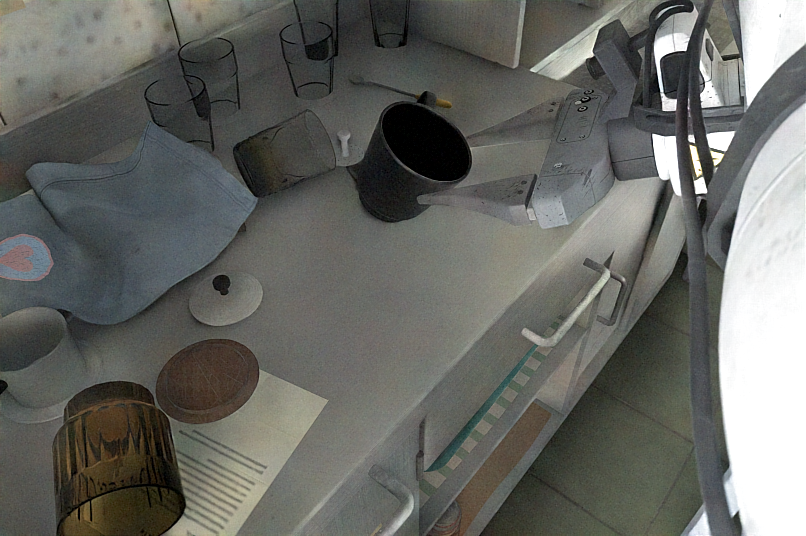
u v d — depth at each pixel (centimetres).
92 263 67.8
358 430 53.9
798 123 14.8
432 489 96.5
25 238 66.2
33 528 48.4
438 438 67.6
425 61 99.8
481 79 95.5
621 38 42.5
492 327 62.4
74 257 69.0
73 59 77.1
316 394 56.5
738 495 10.1
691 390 13.5
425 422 62.4
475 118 87.9
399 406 55.5
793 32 17.5
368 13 110.6
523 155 81.5
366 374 58.0
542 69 99.7
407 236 71.1
